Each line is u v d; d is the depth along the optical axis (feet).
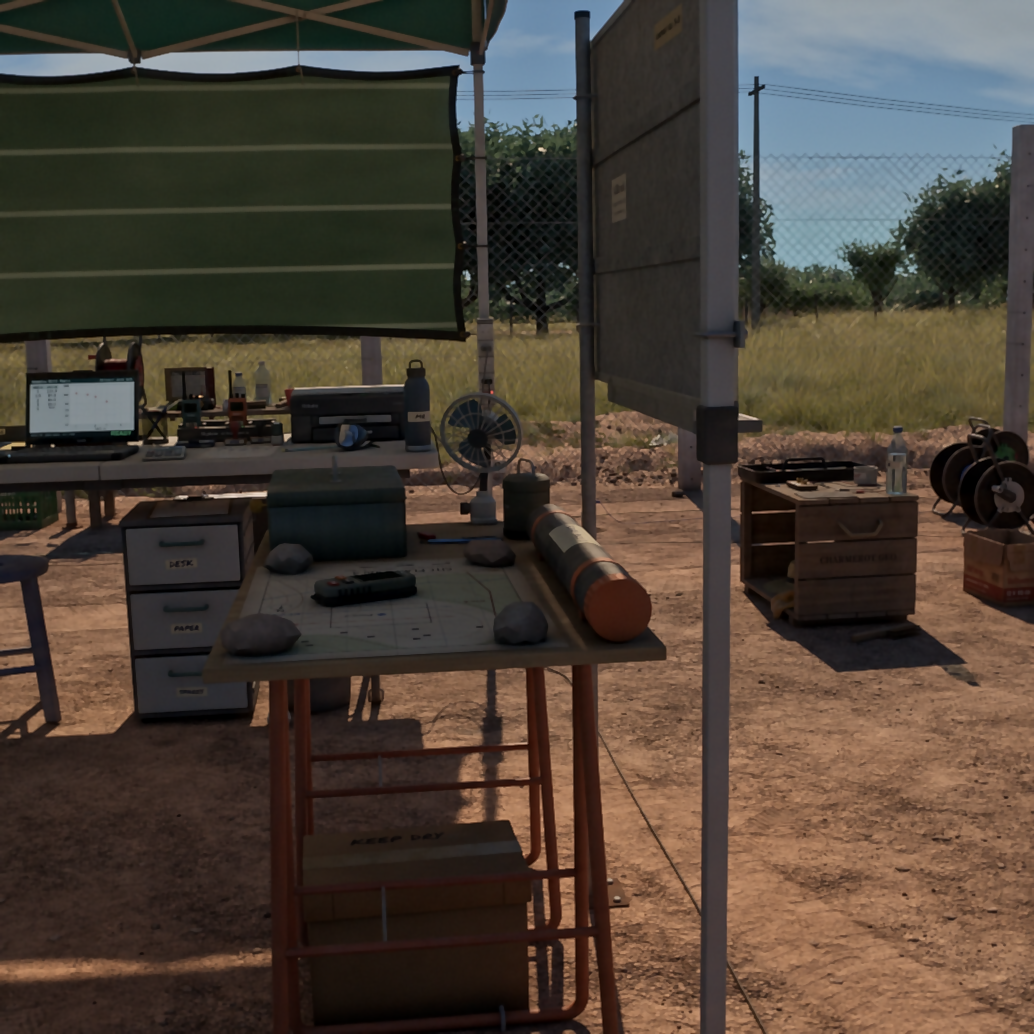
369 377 24.669
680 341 5.553
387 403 12.741
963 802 9.472
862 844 8.789
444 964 6.672
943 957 7.225
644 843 8.904
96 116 13.364
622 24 6.492
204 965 7.314
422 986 6.673
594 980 7.084
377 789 7.512
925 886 8.122
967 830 8.966
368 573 6.662
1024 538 16.020
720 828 4.947
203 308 13.781
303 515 6.970
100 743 11.206
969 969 7.082
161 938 7.654
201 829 9.291
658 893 8.135
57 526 22.935
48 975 7.224
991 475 19.593
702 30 4.517
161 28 13.473
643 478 26.002
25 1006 6.890
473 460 8.199
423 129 13.803
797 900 7.979
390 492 7.020
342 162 13.705
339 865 6.823
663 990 6.965
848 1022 6.589
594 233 7.541
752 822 9.215
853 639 14.006
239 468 11.384
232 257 13.703
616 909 7.931
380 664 5.008
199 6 13.479
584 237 7.452
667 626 14.908
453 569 6.719
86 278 13.577
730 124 4.526
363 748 10.970
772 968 7.161
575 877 6.370
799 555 14.473
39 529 22.643
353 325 14.027
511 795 9.843
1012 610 15.279
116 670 13.519
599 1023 6.654
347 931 6.564
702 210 4.625
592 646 5.155
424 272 14.013
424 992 6.680
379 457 11.510
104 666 13.682
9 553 20.386
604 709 11.898
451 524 8.136
